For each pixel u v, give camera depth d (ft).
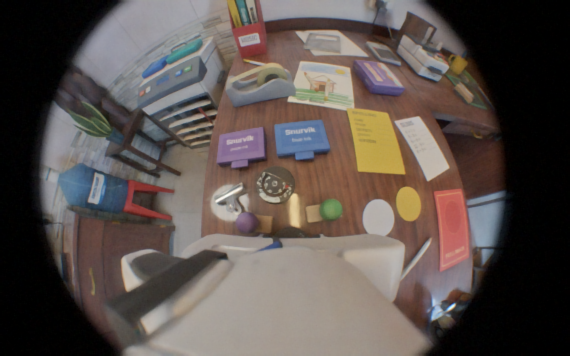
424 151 0.643
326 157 0.744
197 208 3.408
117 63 1.261
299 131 0.749
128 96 2.064
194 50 1.138
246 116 0.927
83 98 1.058
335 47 1.083
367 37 1.253
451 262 0.381
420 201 0.567
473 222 1.787
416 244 0.500
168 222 3.406
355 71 0.950
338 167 0.716
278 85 0.825
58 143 0.902
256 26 0.935
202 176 3.693
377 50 1.008
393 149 0.686
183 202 3.531
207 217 0.734
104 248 1.270
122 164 2.728
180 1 0.817
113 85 1.626
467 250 0.357
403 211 0.571
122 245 1.663
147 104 1.356
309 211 0.606
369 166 0.682
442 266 0.397
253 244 0.405
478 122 0.583
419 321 0.320
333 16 1.209
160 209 3.588
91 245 1.046
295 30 1.464
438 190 0.553
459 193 0.494
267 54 1.229
